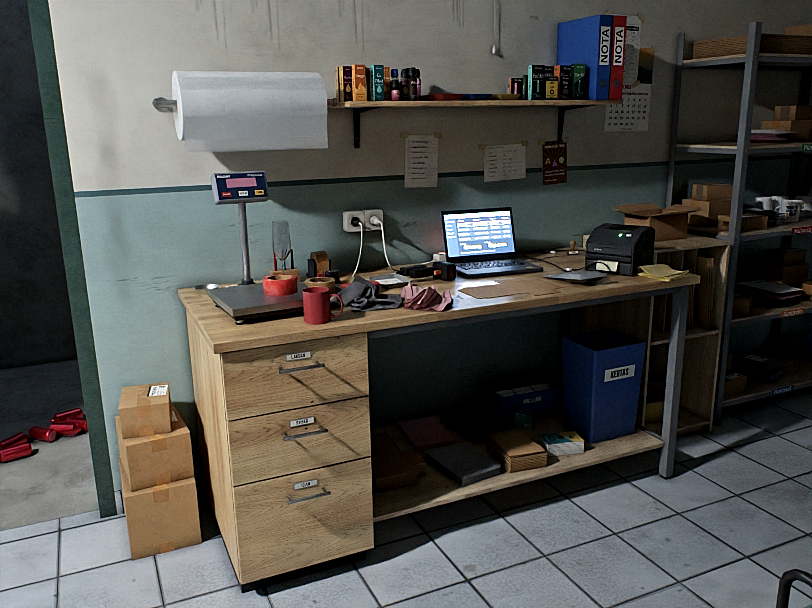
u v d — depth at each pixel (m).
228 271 2.645
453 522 2.587
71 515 2.679
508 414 3.020
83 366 2.506
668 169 3.418
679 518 2.587
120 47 2.330
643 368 3.033
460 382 3.196
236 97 2.270
